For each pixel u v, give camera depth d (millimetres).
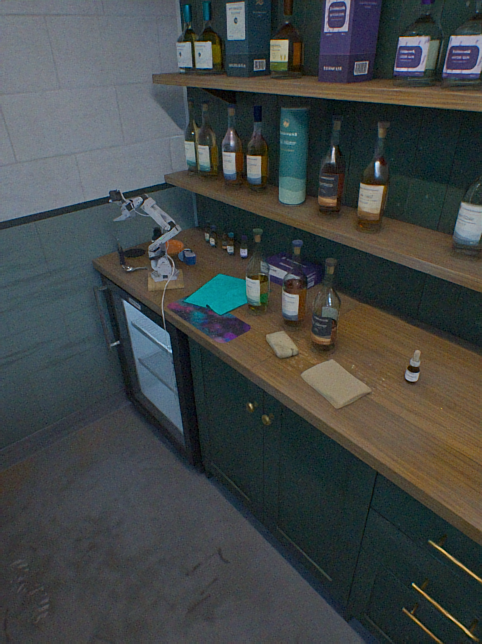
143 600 1598
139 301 1703
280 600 1586
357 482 1134
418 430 1043
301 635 1492
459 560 960
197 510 1898
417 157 1236
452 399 1128
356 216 1394
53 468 2105
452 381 1186
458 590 999
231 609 1565
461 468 949
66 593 1625
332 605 1567
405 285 1427
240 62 1398
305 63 1394
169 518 1869
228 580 1649
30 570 1700
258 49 1384
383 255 1197
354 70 1142
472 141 1114
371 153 1340
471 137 1112
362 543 1224
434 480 926
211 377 1567
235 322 1458
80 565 1711
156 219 1590
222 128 1807
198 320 1474
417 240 1221
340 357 1287
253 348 1336
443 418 1073
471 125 1101
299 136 1370
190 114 1931
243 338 1381
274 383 1198
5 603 1602
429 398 1133
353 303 1544
